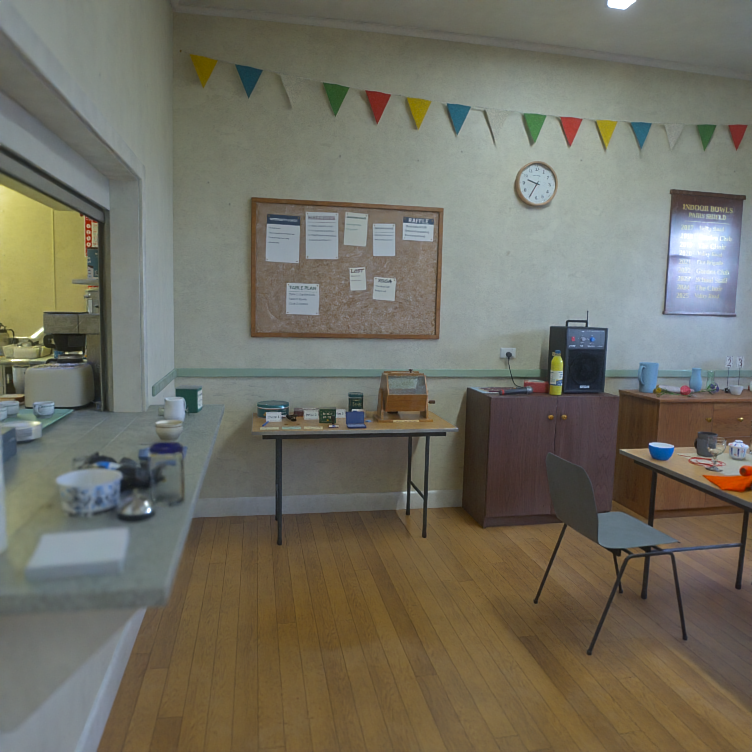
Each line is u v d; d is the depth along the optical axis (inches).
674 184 170.46
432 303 160.19
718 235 174.19
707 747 74.98
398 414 152.29
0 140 58.14
